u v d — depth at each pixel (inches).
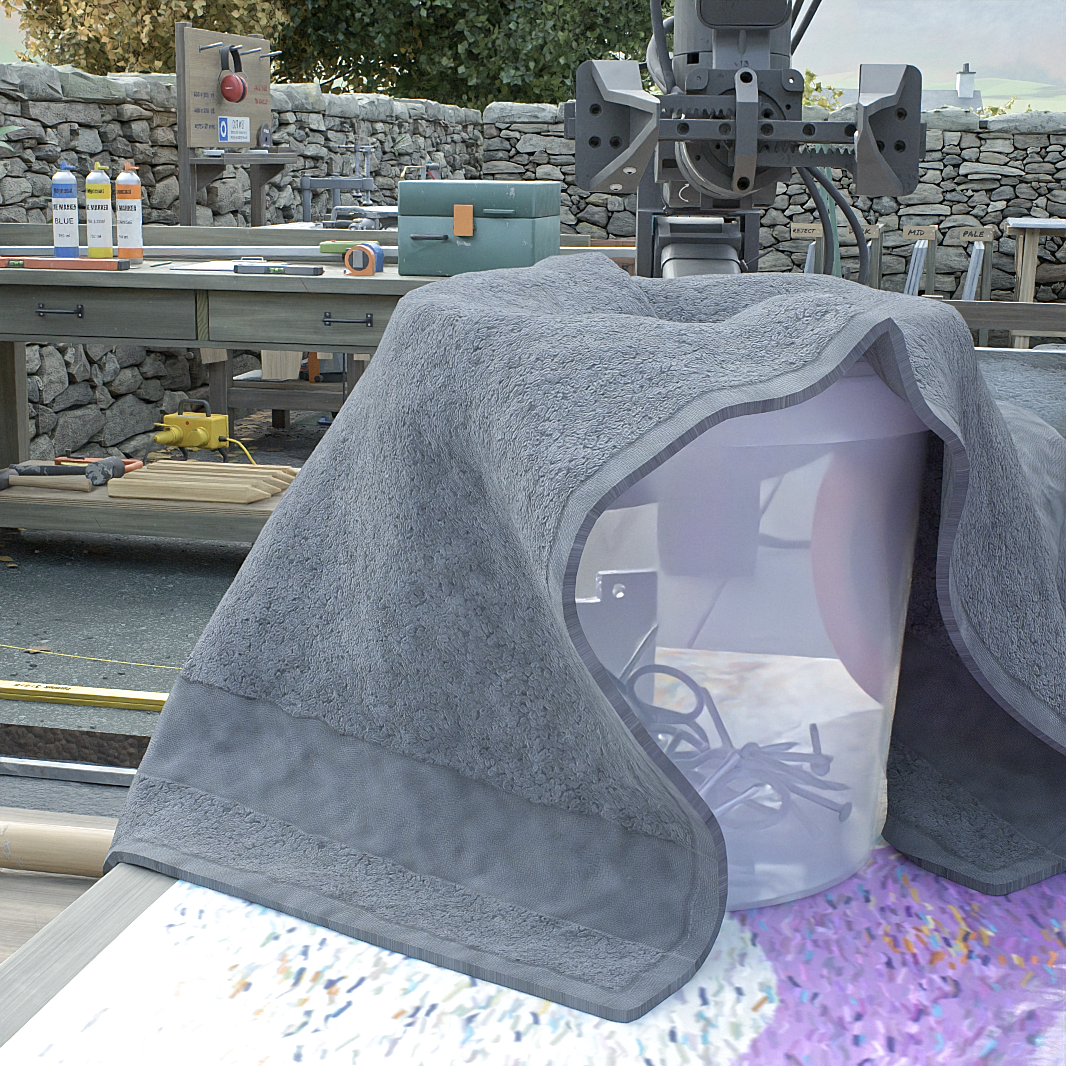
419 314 23.02
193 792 25.77
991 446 24.40
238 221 303.42
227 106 268.45
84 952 22.13
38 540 206.70
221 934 22.62
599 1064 19.51
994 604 24.16
